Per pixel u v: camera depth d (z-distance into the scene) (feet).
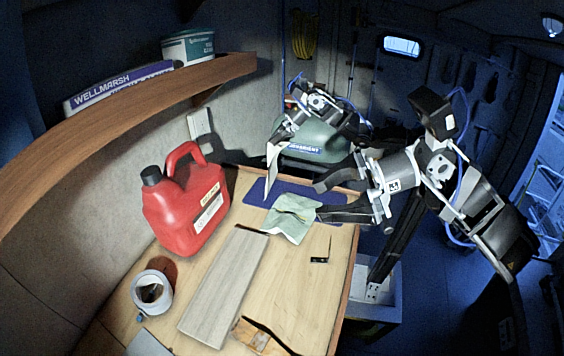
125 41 1.108
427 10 4.275
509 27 2.323
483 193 0.713
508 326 2.030
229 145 3.124
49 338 0.719
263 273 1.798
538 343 1.361
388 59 5.829
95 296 1.282
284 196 2.508
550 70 2.461
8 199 0.321
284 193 2.559
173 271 1.745
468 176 0.740
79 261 1.140
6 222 0.312
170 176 1.623
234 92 2.860
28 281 0.652
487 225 0.734
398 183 0.895
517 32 2.272
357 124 2.147
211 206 1.982
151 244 1.952
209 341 1.265
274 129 3.296
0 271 0.425
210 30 1.312
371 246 5.674
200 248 1.935
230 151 3.193
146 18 1.177
